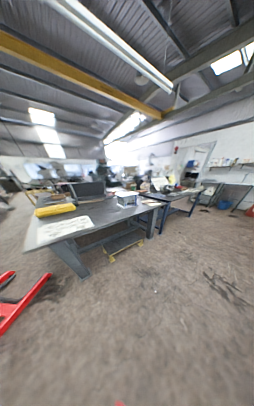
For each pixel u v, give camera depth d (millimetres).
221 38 2348
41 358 537
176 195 1300
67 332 622
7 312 667
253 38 2081
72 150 7377
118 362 521
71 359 532
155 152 7525
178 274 956
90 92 4086
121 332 618
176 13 2128
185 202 3088
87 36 2533
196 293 806
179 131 5815
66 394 448
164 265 1049
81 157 7936
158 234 1556
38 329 637
